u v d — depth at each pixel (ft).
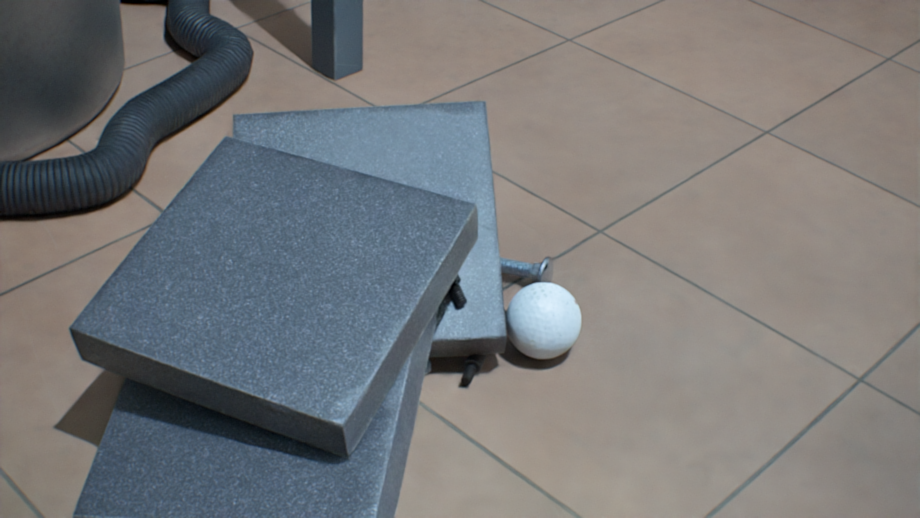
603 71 3.298
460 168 2.363
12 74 2.679
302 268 1.996
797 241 2.690
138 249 2.041
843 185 2.888
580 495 2.063
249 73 3.149
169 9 3.313
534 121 3.065
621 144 2.992
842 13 3.697
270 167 2.167
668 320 2.450
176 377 1.887
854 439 2.189
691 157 2.958
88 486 1.907
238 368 1.859
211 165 2.177
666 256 2.625
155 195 2.739
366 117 2.408
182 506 1.845
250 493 1.838
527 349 2.278
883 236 2.721
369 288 1.961
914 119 3.172
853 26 3.624
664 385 2.294
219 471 1.879
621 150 2.970
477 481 2.081
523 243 2.643
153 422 1.976
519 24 3.510
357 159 2.369
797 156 2.986
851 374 2.335
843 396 2.283
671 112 3.133
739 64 3.372
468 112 2.415
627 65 3.333
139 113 2.808
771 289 2.545
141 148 2.739
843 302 2.518
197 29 3.193
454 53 3.346
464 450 2.140
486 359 2.336
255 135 2.390
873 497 2.072
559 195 2.799
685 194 2.824
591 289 2.523
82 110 2.904
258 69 3.235
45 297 2.431
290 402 1.812
